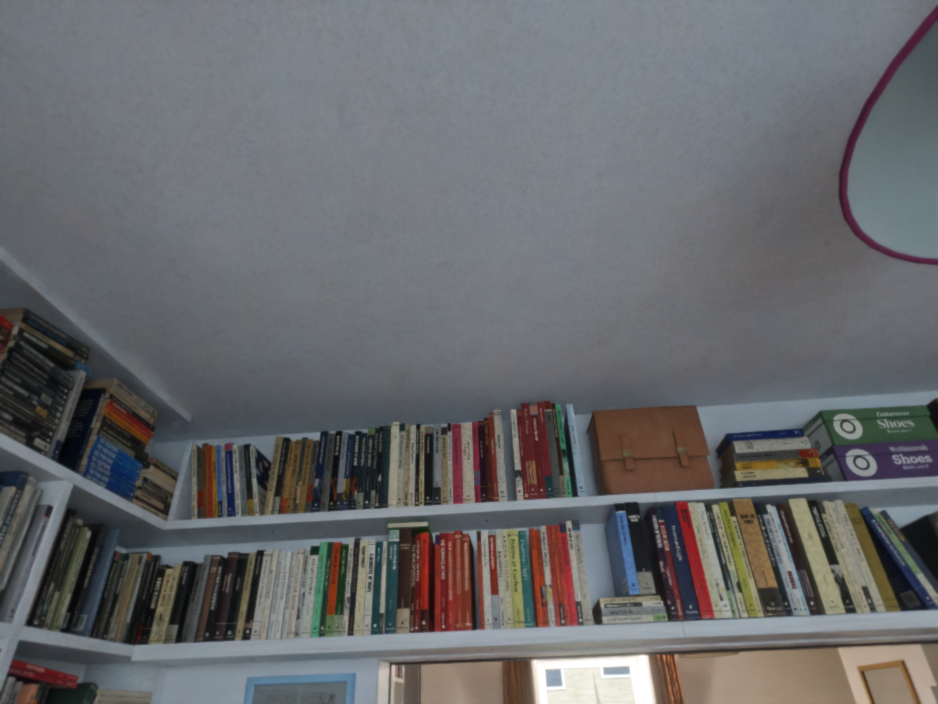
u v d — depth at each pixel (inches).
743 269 50.02
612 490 61.03
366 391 66.55
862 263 49.80
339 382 64.60
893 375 66.98
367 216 43.48
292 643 55.58
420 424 67.43
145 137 37.12
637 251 47.66
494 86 34.82
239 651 55.63
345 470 64.79
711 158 39.84
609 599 54.33
